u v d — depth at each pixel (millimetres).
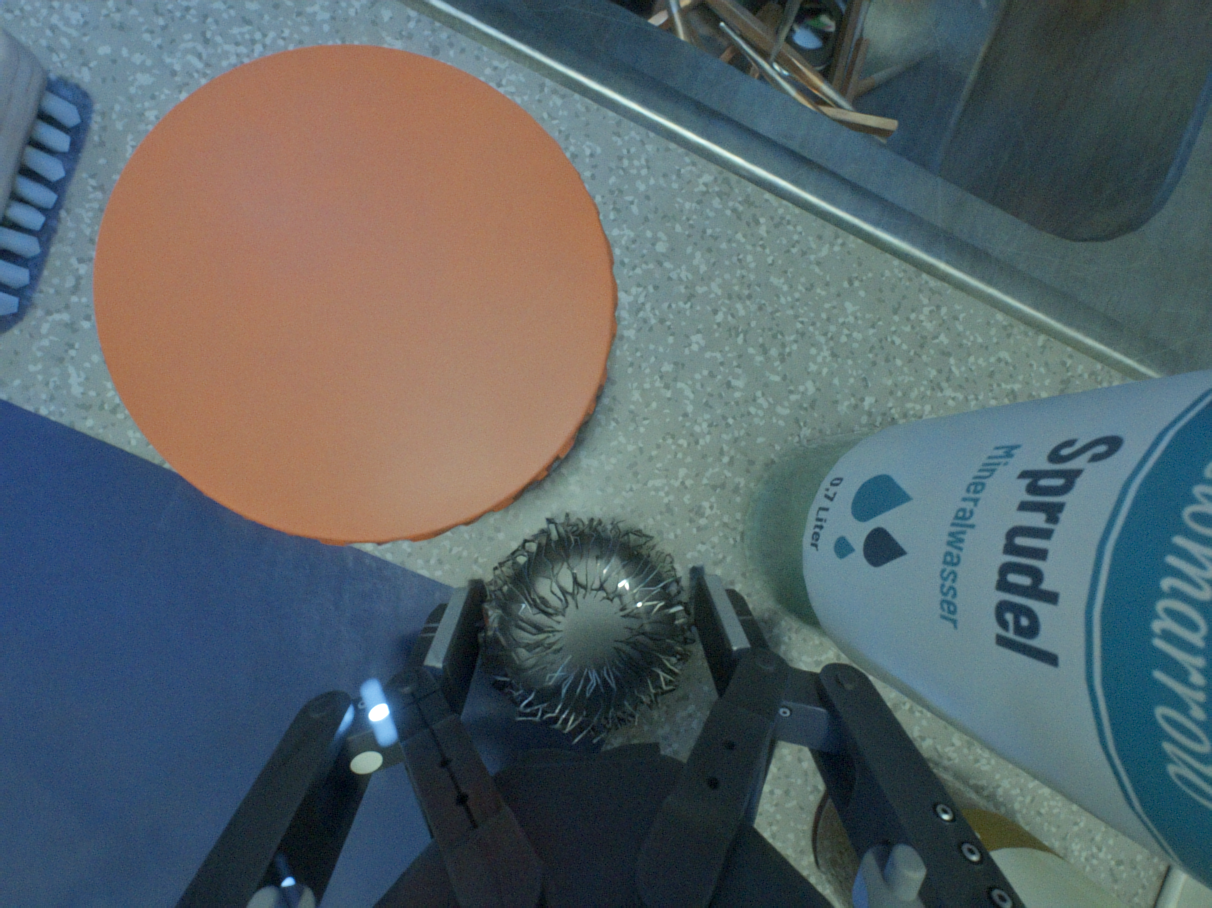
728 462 181
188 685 162
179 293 92
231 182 93
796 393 183
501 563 154
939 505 88
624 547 152
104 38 162
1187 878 192
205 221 93
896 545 95
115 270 91
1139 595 55
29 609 157
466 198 97
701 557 179
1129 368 193
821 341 184
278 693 165
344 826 106
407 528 96
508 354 98
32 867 157
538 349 98
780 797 181
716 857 73
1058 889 121
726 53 332
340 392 95
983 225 188
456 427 97
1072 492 66
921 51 372
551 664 140
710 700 179
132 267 91
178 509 162
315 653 166
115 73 163
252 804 90
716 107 179
